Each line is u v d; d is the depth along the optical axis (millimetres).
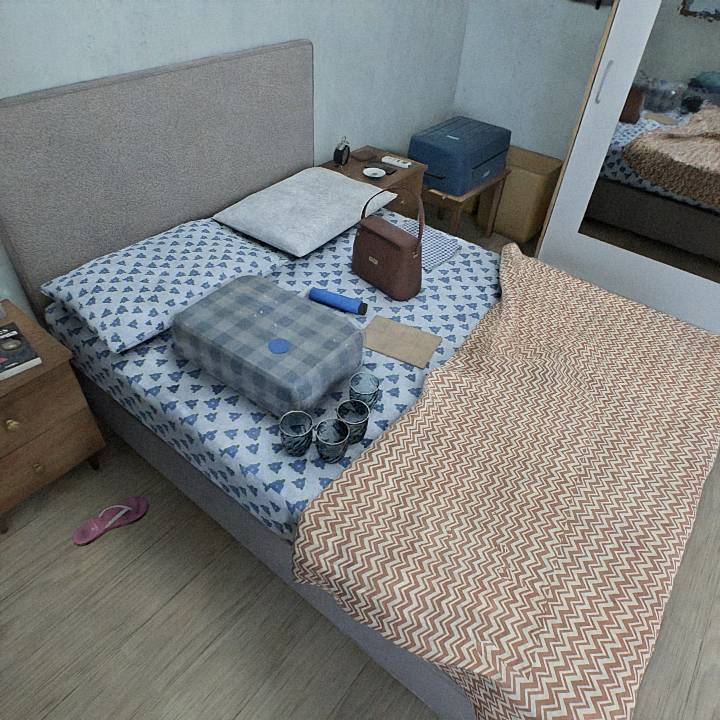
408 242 1705
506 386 1501
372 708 1381
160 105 1735
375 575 1072
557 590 1066
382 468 1242
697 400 1501
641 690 1442
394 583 1060
